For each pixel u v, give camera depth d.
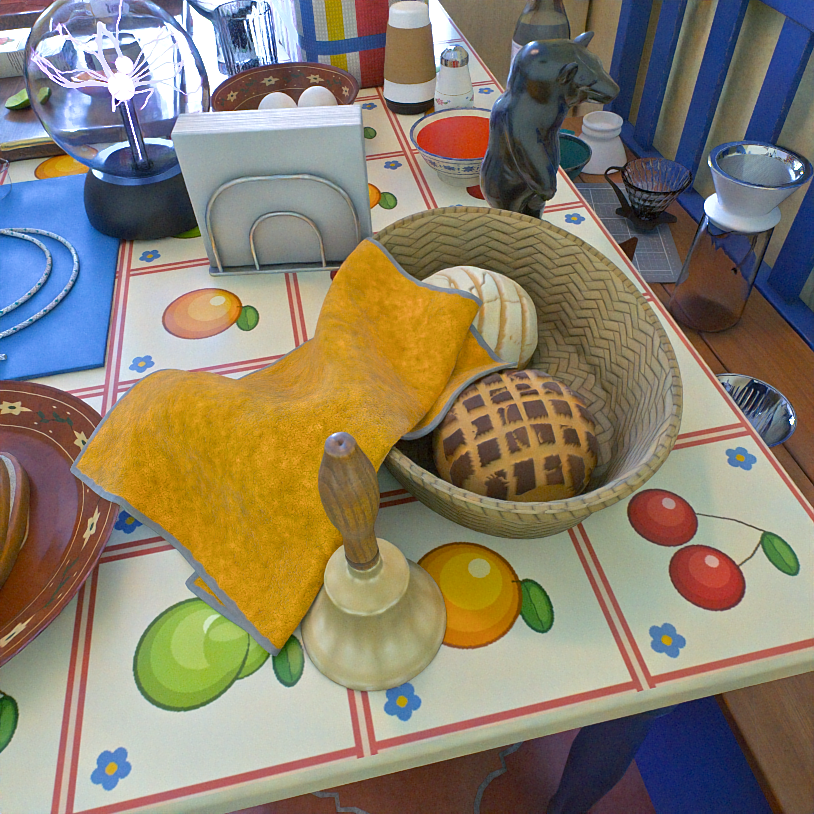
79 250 0.633
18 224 0.667
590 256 0.490
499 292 0.485
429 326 0.463
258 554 0.396
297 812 0.981
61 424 0.467
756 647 0.365
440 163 0.656
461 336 0.453
